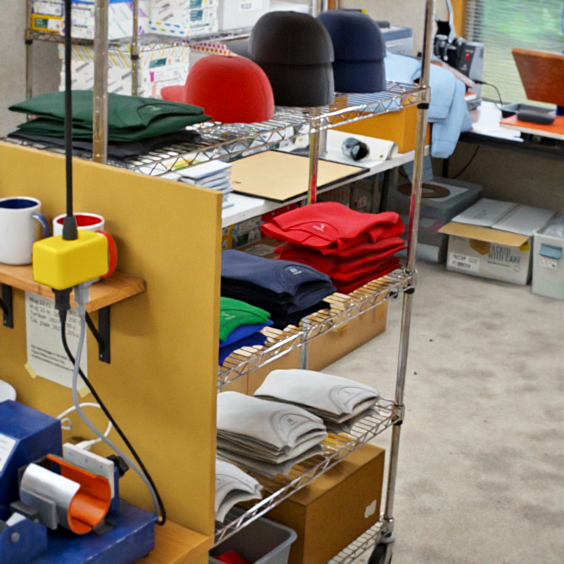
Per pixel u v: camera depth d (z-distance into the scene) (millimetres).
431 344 5193
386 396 4674
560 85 5495
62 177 1998
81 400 2113
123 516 1928
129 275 1965
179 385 1964
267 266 2805
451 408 4593
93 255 1710
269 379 3261
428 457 4207
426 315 5519
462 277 6042
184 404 1969
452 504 3898
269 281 2742
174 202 1869
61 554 1809
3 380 2227
